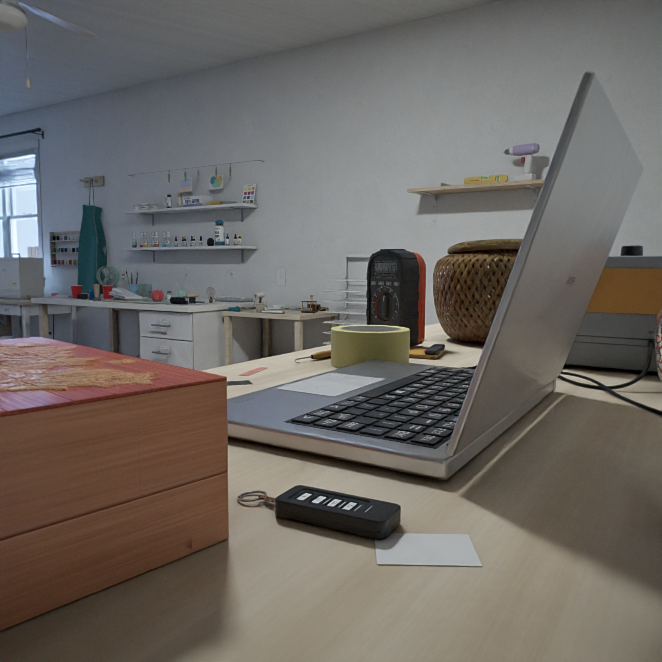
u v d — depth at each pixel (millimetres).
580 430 468
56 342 385
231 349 3706
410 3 3131
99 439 225
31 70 4238
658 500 326
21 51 3866
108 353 338
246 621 212
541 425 482
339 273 3738
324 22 3380
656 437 449
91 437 223
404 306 927
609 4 2829
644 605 223
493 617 215
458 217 3303
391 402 492
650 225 2813
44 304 4324
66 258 5189
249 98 4000
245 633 205
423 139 3374
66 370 279
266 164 3969
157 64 4096
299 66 3771
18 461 204
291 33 3541
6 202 5763
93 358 315
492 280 942
